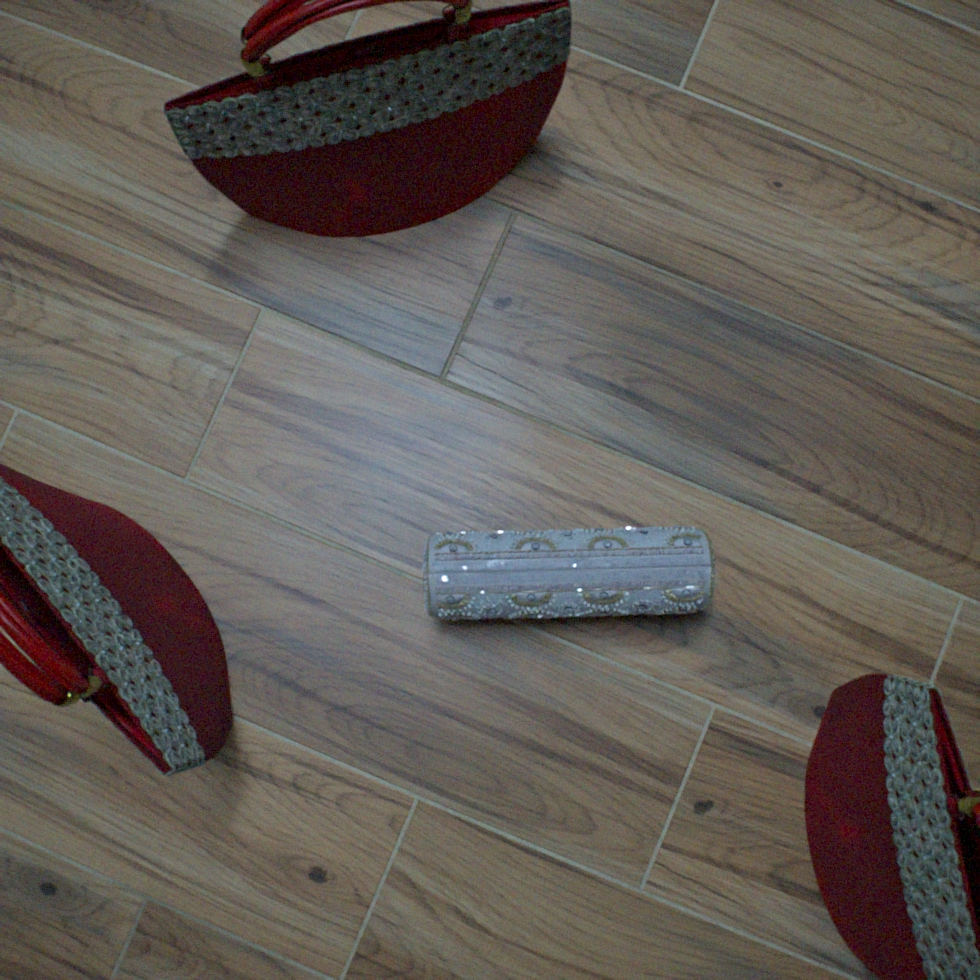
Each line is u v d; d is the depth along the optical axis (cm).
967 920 65.1
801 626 87.9
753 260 91.6
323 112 75.0
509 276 91.5
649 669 87.5
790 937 84.9
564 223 92.0
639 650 87.6
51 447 89.8
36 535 71.9
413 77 73.9
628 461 89.5
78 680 61.5
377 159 81.7
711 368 90.5
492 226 92.0
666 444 89.7
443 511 89.0
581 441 89.8
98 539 79.8
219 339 90.9
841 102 93.4
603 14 94.4
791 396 90.2
